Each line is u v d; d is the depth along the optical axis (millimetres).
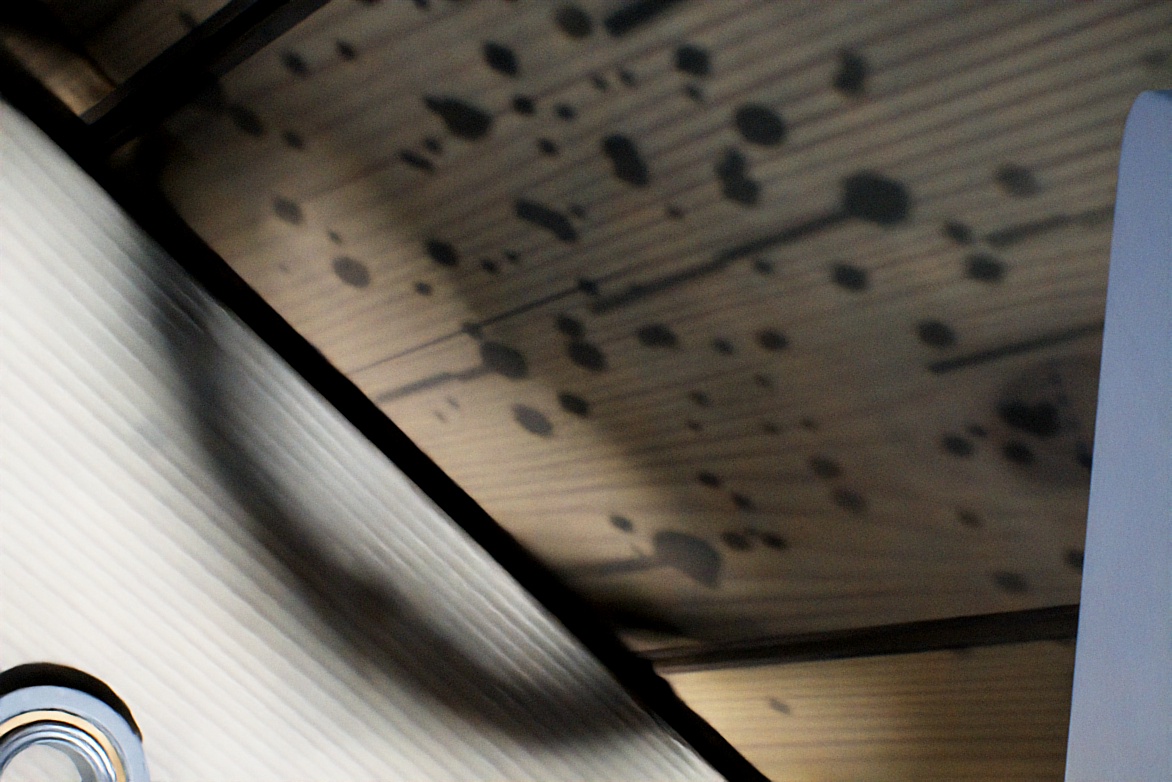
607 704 391
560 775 383
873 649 387
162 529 344
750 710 433
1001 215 273
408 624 368
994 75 253
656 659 443
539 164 317
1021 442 310
